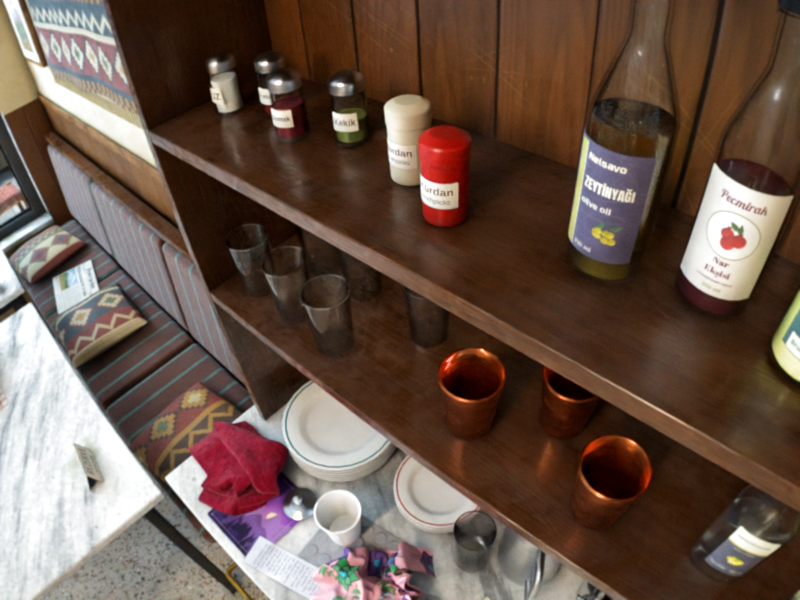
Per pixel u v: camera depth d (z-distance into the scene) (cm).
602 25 40.4
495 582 83.9
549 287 39.1
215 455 103.4
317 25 63.8
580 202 36.4
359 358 72.7
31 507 107.8
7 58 195.5
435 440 62.9
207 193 75.9
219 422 108.6
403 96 46.3
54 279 214.9
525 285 39.4
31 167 227.8
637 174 32.0
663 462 58.1
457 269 41.1
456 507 91.6
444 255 42.4
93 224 216.6
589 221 36.2
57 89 184.4
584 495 49.2
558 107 48.2
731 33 33.4
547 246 42.5
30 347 146.3
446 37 52.1
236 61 69.5
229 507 93.9
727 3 32.3
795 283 37.7
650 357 33.8
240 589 94.9
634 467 51.2
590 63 43.3
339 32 62.0
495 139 55.7
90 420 126.5
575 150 49.7
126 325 183.5
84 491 111.6
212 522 94.1
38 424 125.6
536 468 59.2
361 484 99.1
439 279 40.4
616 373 33.1
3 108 204.3
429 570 84.2
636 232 35.2
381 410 66.4
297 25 66.3
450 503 92.3
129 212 172.2
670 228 43.4
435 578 85.2
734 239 30.9
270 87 53.8
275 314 79.7
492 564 86.3
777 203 28.1
